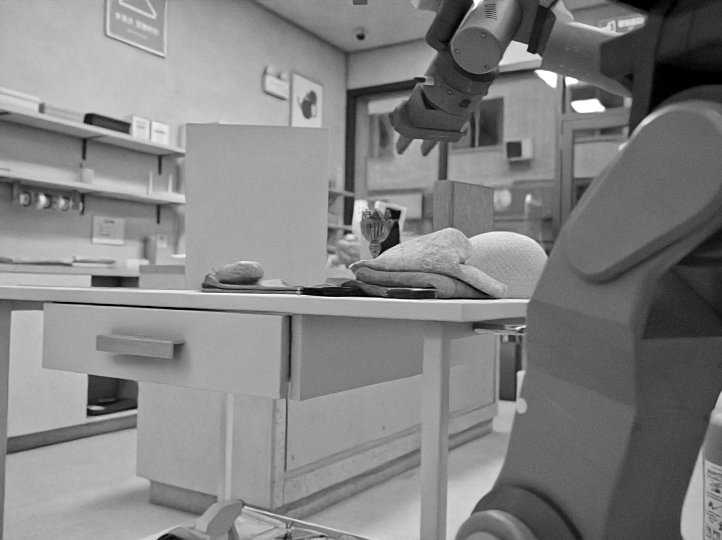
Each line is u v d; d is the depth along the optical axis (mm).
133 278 4064
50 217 3767
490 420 3999
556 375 548
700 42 443
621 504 509
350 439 2659
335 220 5920
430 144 1067
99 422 3682
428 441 797
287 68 5566
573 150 5224
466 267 931
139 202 4289
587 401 523
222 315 928
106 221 4072
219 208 1535
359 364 1002
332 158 6132
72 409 3463
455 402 3519
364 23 5607
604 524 508
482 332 874
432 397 796
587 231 482
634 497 516
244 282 1143
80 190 3815
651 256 449
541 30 878
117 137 3902
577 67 836
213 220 1538
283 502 2291
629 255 453
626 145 459
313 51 5873
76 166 3904
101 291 1071
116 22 4124
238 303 921
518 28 891
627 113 5015
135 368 1015
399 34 5833
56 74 3793
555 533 524
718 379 537
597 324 486
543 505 542
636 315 460
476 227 1350
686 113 422
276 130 1529
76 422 3484
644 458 509
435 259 914
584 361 514
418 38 5916
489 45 831
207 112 4793
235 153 1529
